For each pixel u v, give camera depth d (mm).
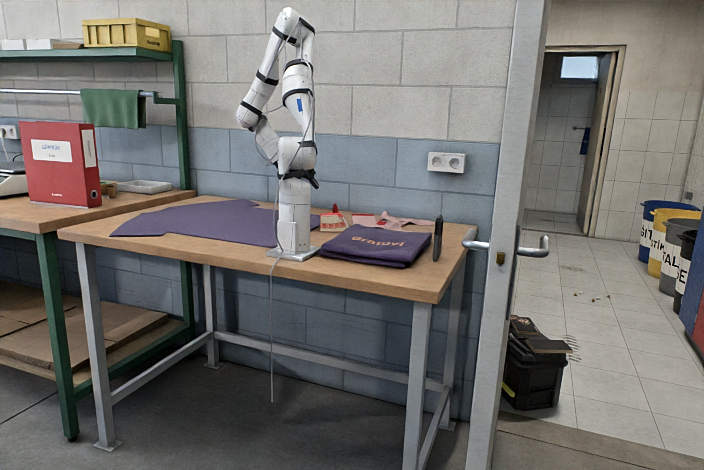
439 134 1830
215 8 2054
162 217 1789
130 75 2299
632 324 3114
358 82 1899
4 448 1814
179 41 2123
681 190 4943
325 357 2173
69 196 1828
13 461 1751
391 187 1949
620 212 5195
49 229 1623
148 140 2349
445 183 1865
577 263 4384
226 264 1366
